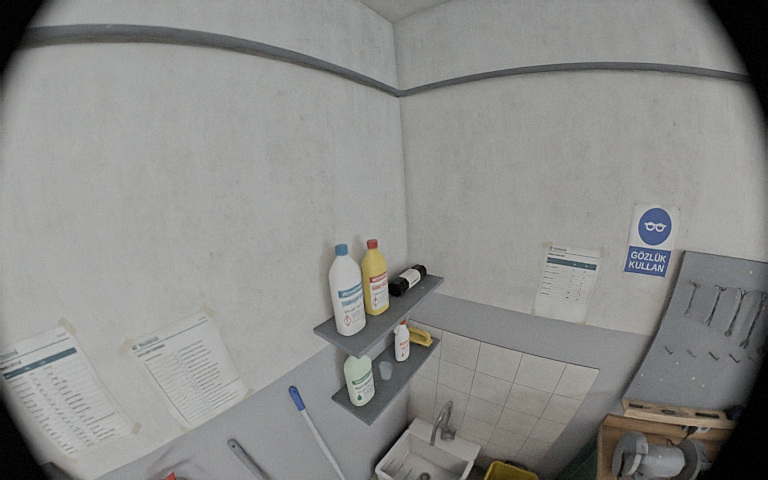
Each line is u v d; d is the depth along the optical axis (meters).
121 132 0.266
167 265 0.371
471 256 0.910
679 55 0.247
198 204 0.413
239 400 0.499
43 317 0.164
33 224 0.155
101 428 0.212
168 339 0.368
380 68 0.807
